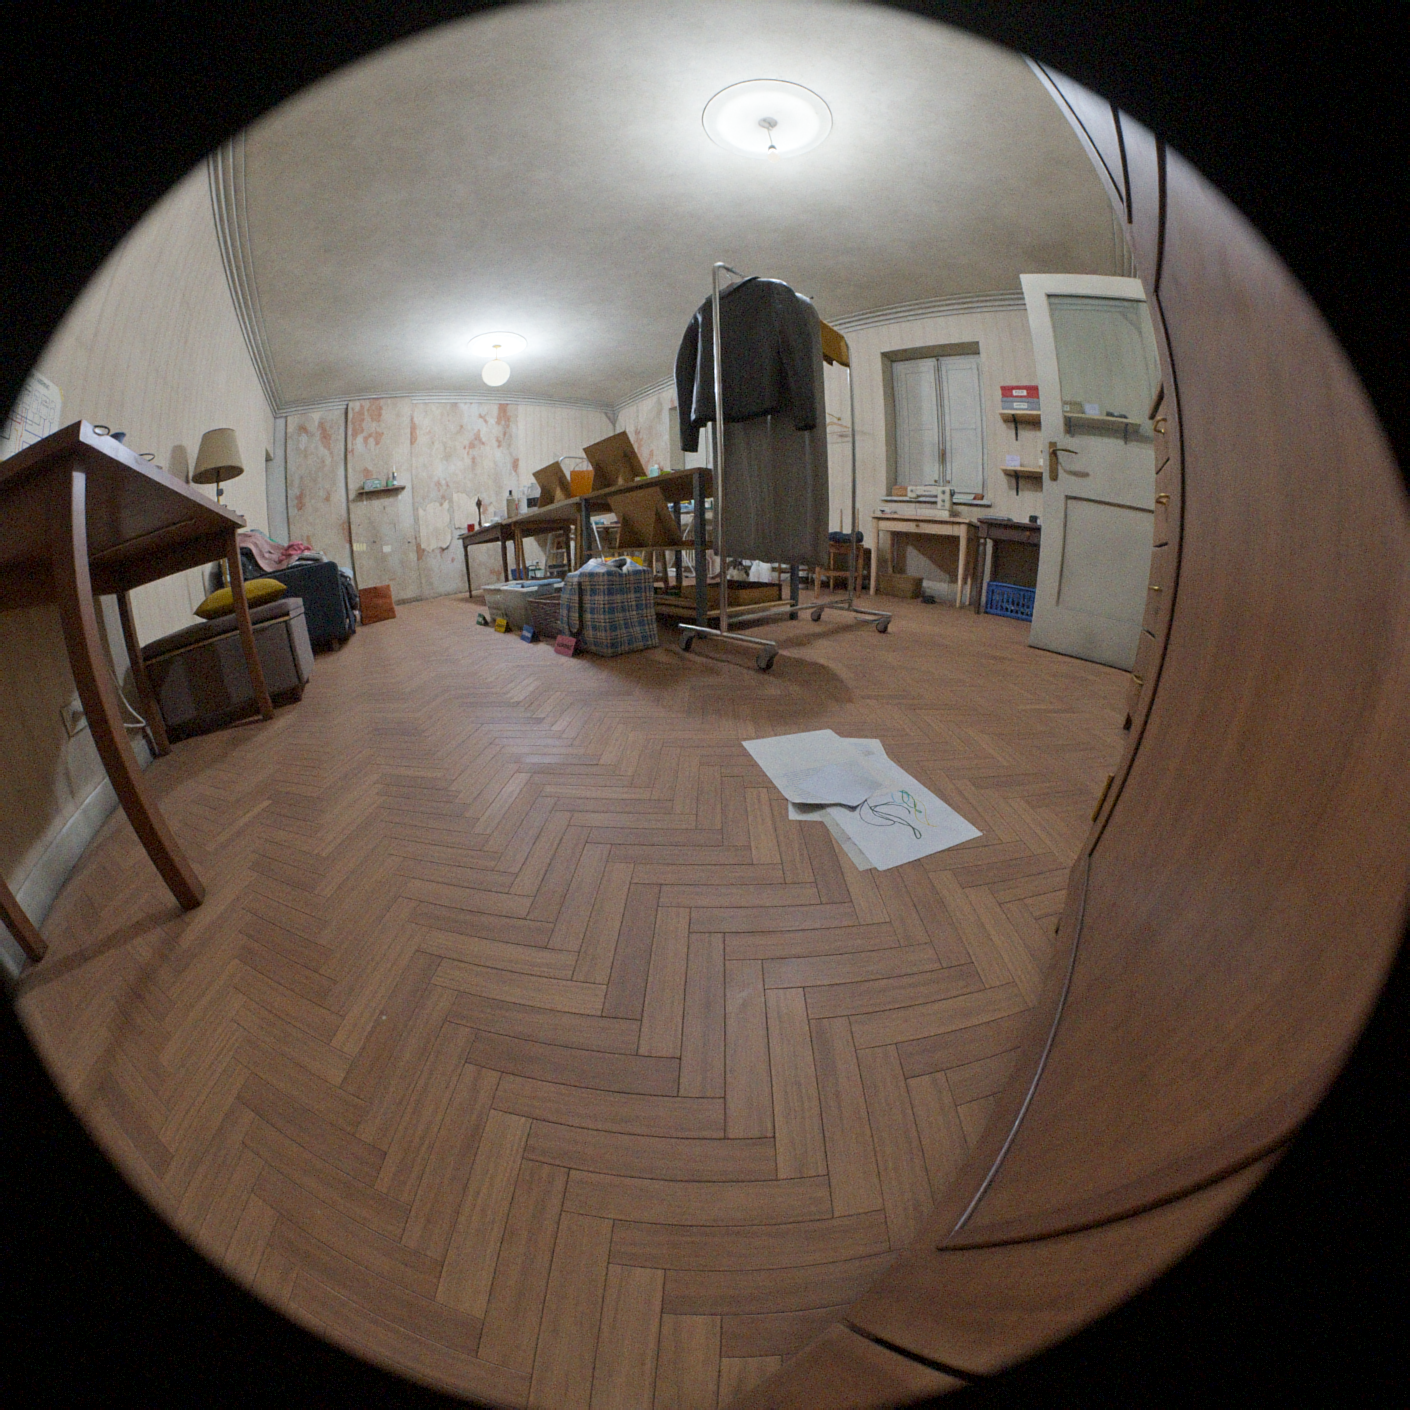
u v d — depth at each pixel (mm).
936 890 476
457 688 1315
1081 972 177
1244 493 75
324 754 854
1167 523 532
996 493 2805
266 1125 132
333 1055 236
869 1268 101
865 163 918
